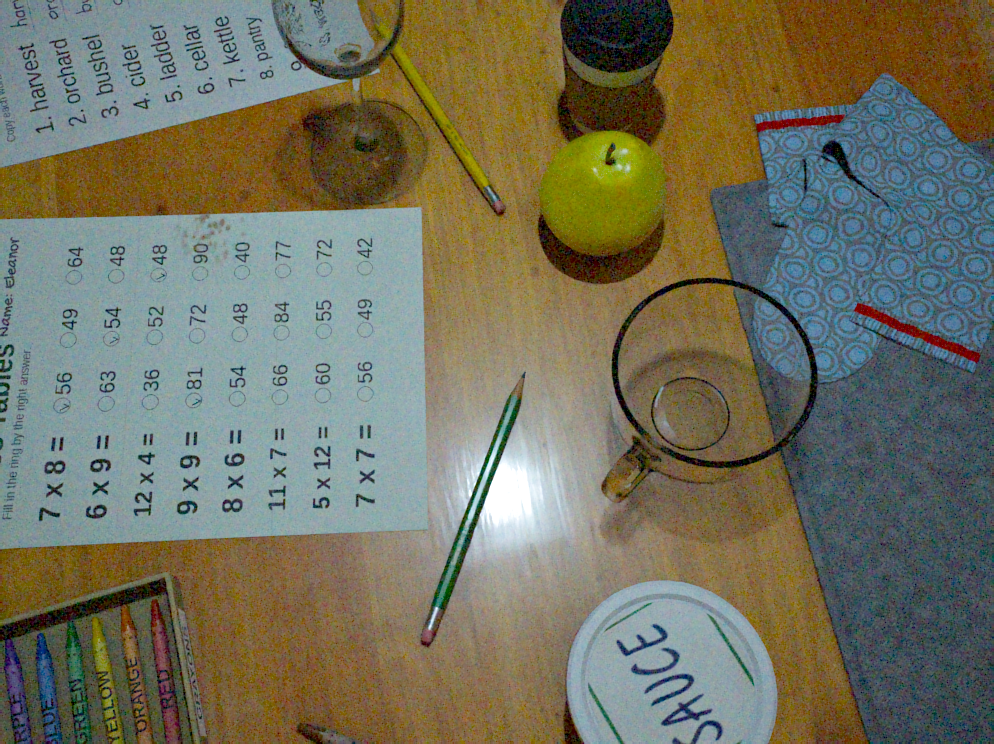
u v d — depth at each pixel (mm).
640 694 583
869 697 630
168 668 634
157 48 786
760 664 586
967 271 713
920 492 668
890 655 637
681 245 730
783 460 680
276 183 750
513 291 721
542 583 657
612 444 685
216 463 684
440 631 649
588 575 658
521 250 731
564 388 698
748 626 592
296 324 715
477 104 768
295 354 708
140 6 798
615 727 578
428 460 683
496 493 676
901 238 713
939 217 724
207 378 703
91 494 679
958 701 629
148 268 730
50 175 754
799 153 747
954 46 776
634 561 661
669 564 660
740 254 722
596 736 575
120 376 705
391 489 677
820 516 664
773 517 668
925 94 764
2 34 791
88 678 641
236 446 688
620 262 727
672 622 595
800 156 745
